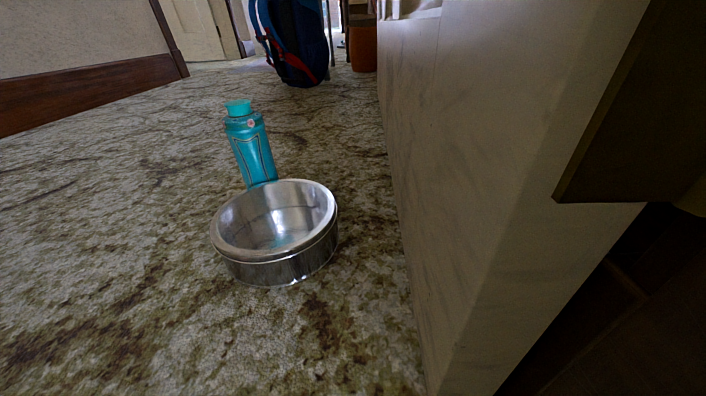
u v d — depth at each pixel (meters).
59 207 0.432
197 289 0.279
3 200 0.461
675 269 0.074
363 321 0.240
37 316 0.262
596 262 0.082
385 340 0.224
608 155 0.057
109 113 0.957
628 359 0.083
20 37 0.837
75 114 0.971
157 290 0.281
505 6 0.070
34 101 0.850
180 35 2.324
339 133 0.656
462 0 0.100
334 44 3.596
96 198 0.450
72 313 0.262
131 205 0.425
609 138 0.054
